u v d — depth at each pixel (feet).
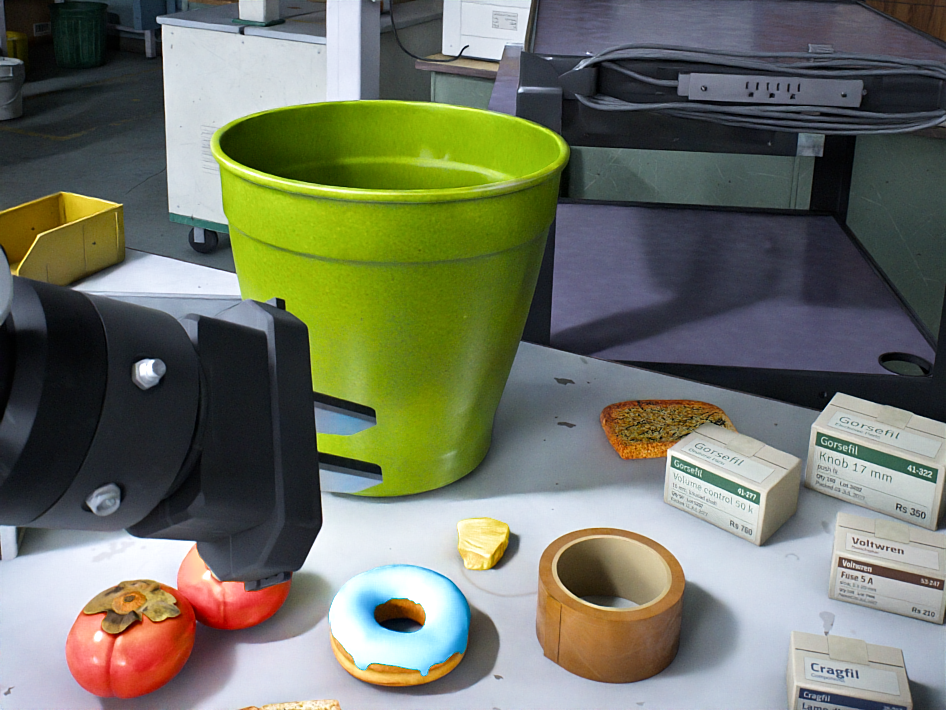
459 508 2.964
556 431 3.376
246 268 2.849
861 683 2.231
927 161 7.635
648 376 3.755
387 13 11.501
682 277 5.441
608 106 4.098
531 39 4.476
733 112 4.087
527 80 4.165
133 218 12.432
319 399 1.696
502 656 2.429
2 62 16.771
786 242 5.995
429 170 3.509
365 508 2.948
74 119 16.584
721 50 4.112
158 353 1.371
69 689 2.286
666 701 2.318
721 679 2.387
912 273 7.838
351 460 1.709
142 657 2.205
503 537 2.775
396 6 12.018
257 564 1.486
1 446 1.209
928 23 15.520
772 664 2.437
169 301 3.936
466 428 2.989
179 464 1.365
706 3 5.899
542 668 2.398
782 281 5.439
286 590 2.481
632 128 4.358
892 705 2.192
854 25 5.305
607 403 3.560
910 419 3.133
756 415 3.521
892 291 5.307
